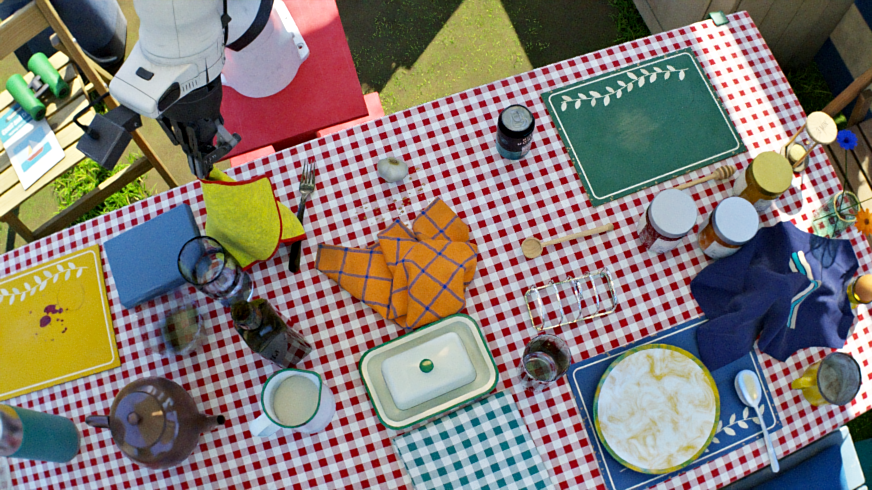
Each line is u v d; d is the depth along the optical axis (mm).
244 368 1112
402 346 1111
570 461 1058
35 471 1055
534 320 1128
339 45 1408
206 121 785
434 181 1204
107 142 664
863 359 1089
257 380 1106
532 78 1261
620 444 1048
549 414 1081
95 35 1969
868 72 1363
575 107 1237
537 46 2132
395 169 1170
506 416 1074
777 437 1056
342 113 1360
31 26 1421
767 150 1211
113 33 2037
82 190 2007
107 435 1077
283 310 1140
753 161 1092
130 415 954
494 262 1159
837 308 1097
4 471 1040
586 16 2165
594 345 1113
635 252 1159
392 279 1144
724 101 1243
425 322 1117
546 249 1164
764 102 1241
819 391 1005
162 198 1205
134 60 695
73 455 1053
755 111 1236
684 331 1111
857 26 1787
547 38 2141
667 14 1910
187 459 1066
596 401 1062
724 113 1229
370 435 1077
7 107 1628
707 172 1200
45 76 1583
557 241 1152
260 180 1016
